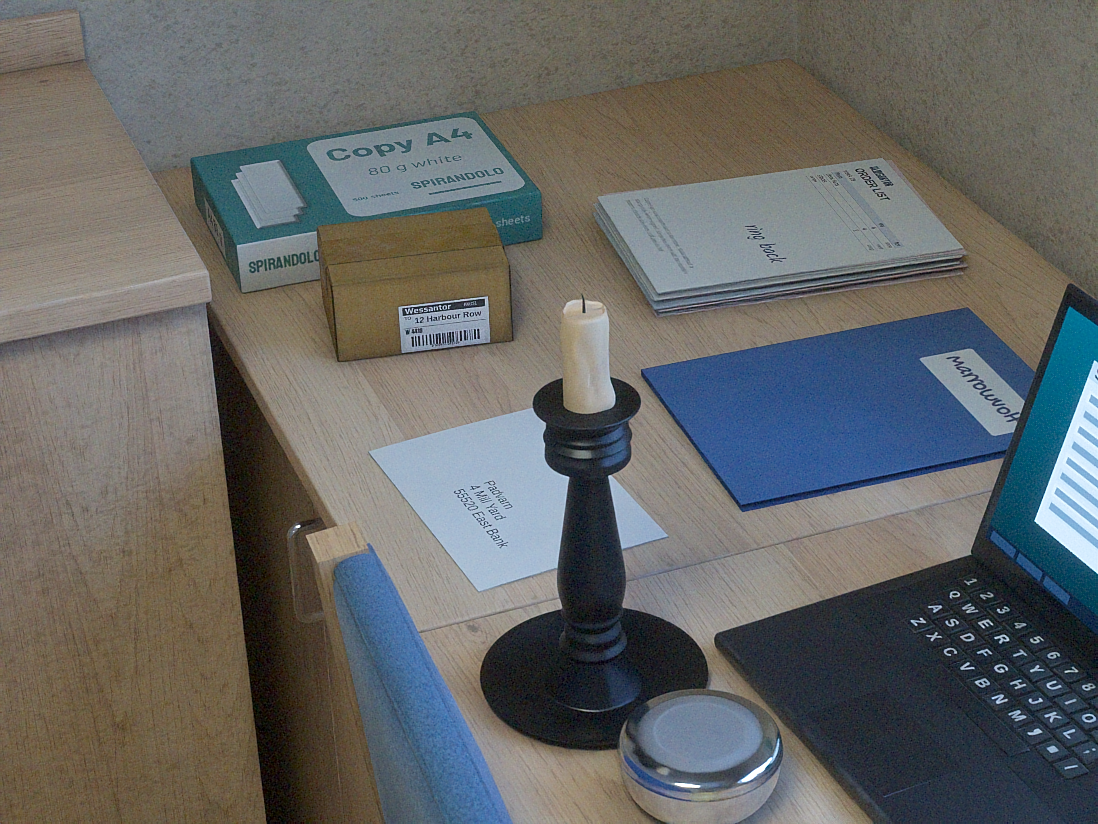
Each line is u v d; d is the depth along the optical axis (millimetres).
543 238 2332
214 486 2110
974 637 1720
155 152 2500
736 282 2194
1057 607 1726
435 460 1979
